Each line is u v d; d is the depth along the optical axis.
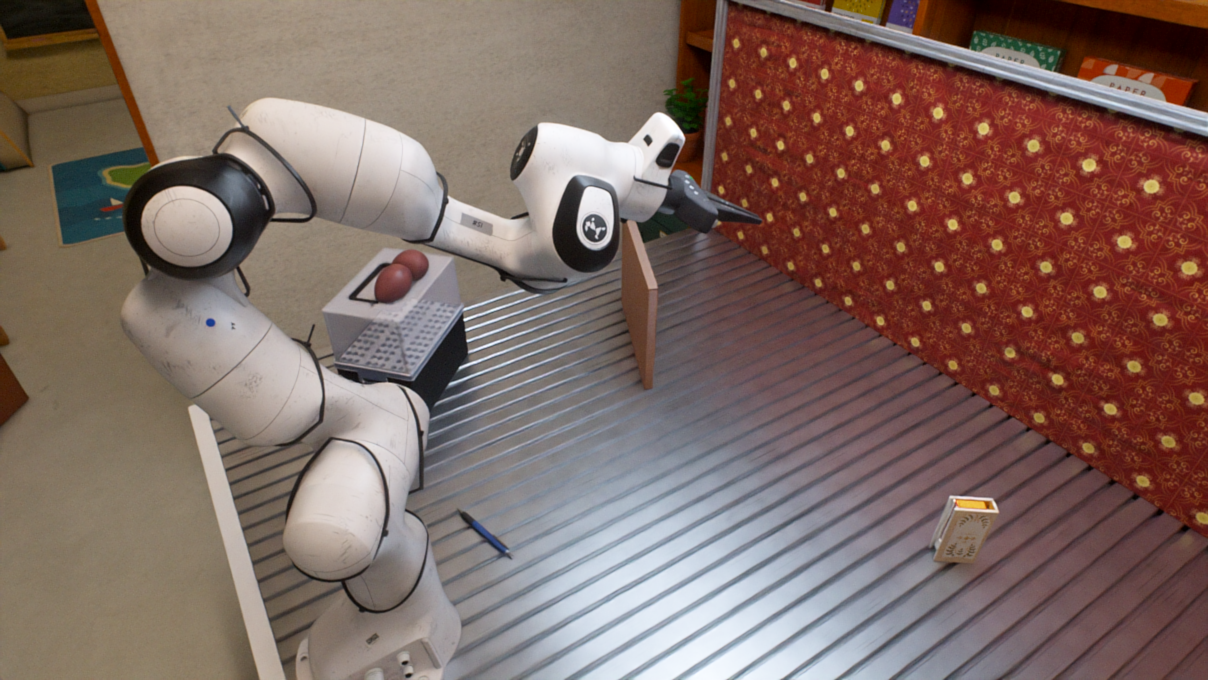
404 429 0.846
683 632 1.040
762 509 1.218
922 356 1.527
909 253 1.470
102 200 4.057
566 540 1.170
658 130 0.872
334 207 0.716
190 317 0.685
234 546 1.171
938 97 1.307
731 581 1.111
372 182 0.710
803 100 1.575
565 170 0.827
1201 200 1.021
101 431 2.586
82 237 3.719
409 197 0.735
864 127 1.463
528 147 0.822
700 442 1.343
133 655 1.911
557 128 0.834
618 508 1.221
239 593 1.102
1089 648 1.019
